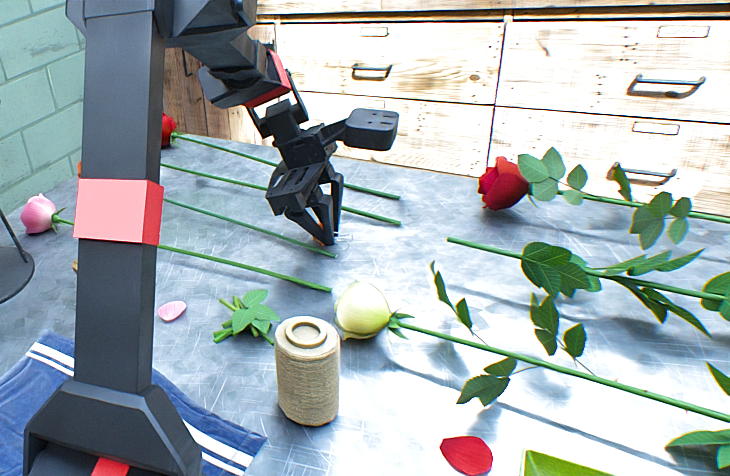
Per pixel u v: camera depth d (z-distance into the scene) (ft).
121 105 1.002
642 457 1.328
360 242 2.261
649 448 1.342
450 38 5.384
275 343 1.532
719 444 1.319
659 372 1.508
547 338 1.562
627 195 2.032
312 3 6.170
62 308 2.277
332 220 2.168
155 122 1.009
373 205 2.472
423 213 2.346
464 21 6.133
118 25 1.003
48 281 2.466
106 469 1.048
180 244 2.510
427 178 2.575
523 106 5.222
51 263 2.588
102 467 1.054
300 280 2.086
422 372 1.660
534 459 1.326
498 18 5.095
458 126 5.701
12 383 1.956
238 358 1.853
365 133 1.891
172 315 2.097
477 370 1.628
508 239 2.097
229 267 2.291
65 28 7.575
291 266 2.216
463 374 1.626
